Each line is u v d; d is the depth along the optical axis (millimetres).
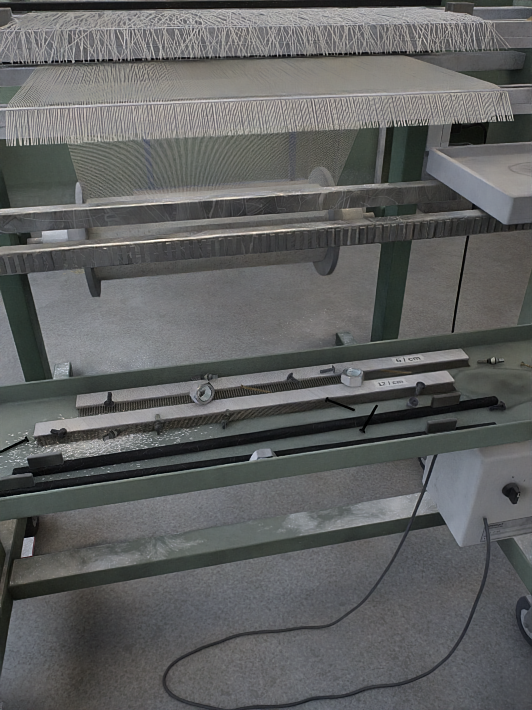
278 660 1133
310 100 646
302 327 2174
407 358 911
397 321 1607
